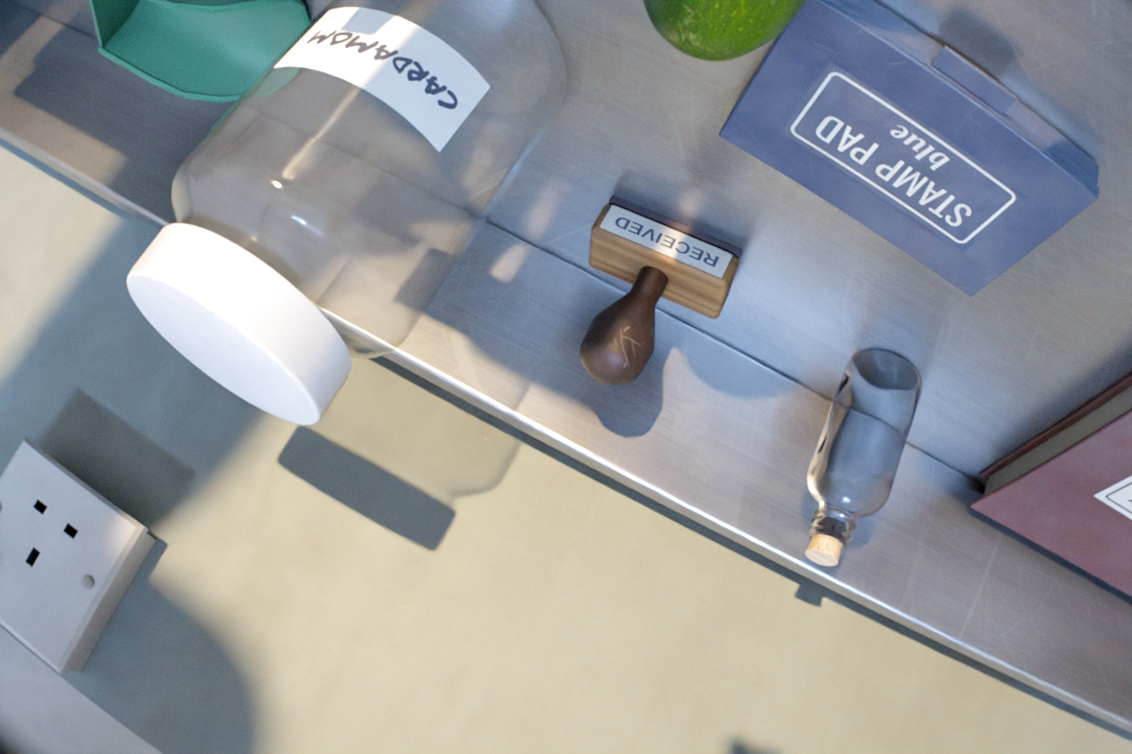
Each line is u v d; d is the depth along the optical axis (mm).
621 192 386
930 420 414
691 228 383
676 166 354
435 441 438
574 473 442
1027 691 423
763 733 399
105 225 459
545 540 426
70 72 465
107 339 432
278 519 410
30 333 426
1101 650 406
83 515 365
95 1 362
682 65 305
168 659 373
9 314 428
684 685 405
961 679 422
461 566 414
